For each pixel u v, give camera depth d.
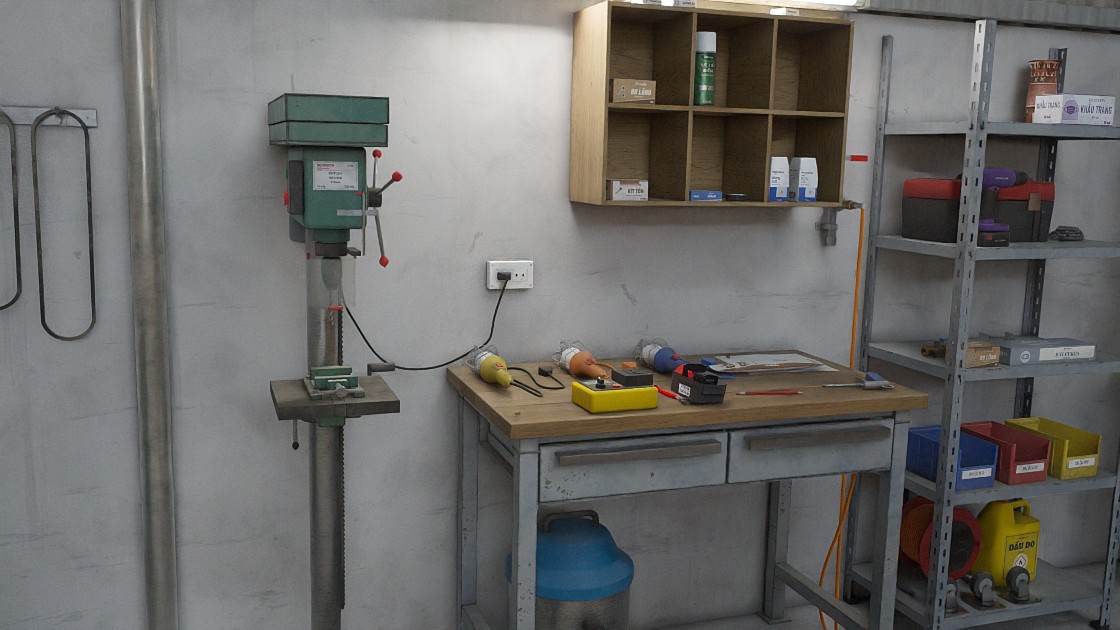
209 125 2.400
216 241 2.446
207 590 2.568
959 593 3.069
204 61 2.375
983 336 3.012
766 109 2.636
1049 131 2.740
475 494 2.708
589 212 2.767
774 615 3.110
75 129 2.304
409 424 2.684
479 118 2.621
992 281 3.286
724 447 2.359
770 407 2.354
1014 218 2.926
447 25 2.556
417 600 2.769
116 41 2.305
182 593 2.548
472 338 2.707
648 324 2.882
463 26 2.570
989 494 2.868
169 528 2.429
